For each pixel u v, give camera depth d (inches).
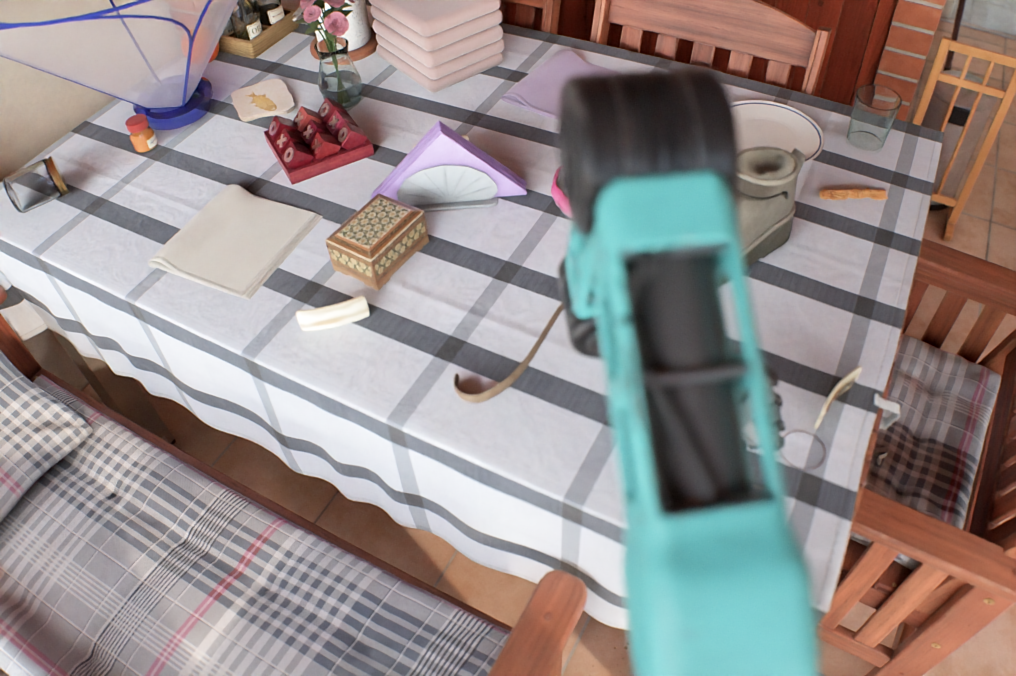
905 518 38.00
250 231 46.58
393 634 42.22
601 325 18.27
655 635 14.51
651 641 14.60
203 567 45.06
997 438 45.17
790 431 35.37
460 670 40.89
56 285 48.75
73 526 47.03
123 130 55.51
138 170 51.91
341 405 38.37
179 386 48.93
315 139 49.76
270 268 44.32
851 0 76.49
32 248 46.96
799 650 14.22
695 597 14.35
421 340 40.22
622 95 16.77
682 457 15.77
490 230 45.67
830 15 78.77
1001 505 40.49
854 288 41.19
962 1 101.42
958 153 83.89
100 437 51.73
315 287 43.22
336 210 47.65
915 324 78.74
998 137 100.41
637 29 59.77
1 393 48.03
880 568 41.37
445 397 37.66
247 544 46.06
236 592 44.02
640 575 15.19
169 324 42.72
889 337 38.77
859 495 32.99
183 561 45.52
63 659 41.28
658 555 14.83
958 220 89.27
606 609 39.43
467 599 61.93
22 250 47.54
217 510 48.04
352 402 37.71
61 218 48.86
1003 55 71.31
